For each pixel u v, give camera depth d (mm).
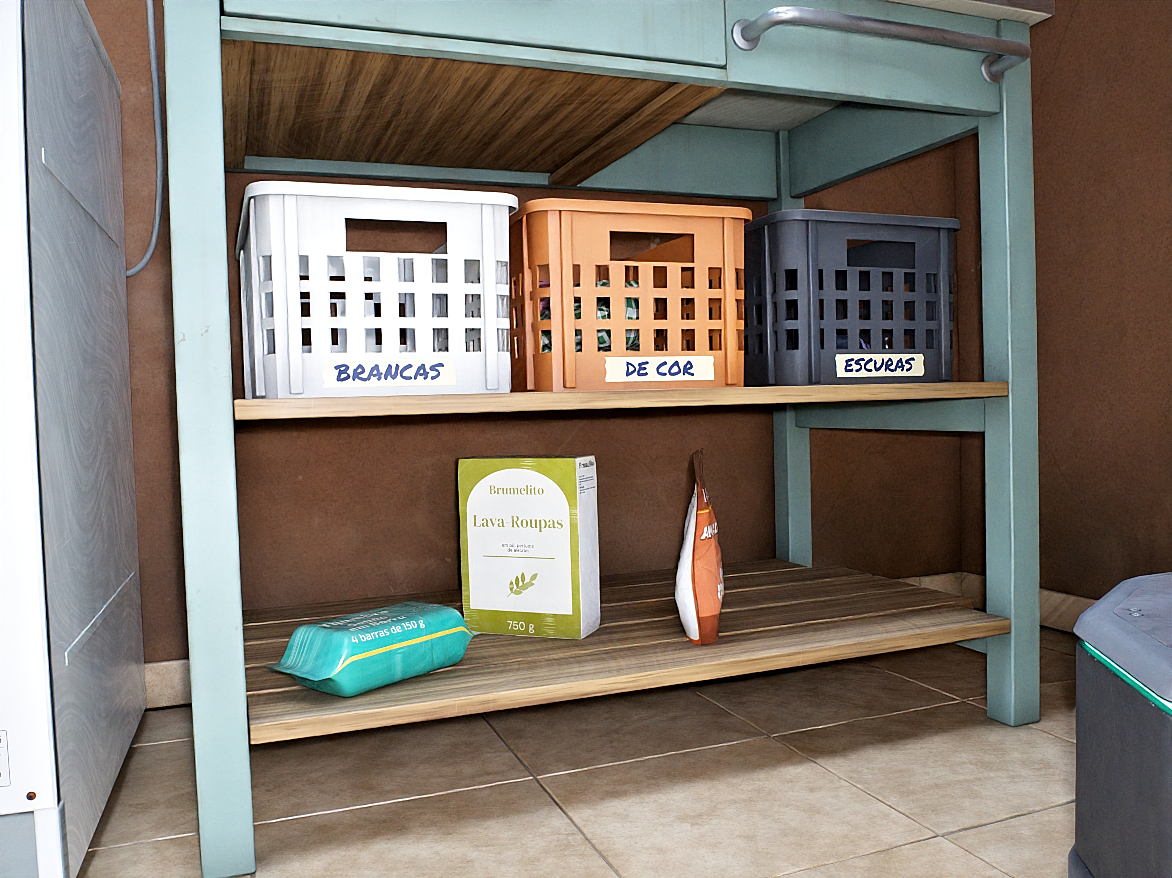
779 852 849
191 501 807
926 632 1092
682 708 1261
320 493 1386
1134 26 1411
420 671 960
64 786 756
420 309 928
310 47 897
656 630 1140
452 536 1458
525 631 1128
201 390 807
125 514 1148
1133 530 1455
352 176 1348
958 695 1275
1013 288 1125
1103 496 1505
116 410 1112
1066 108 1537
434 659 973
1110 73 1456
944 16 1087
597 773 1047
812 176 1513
